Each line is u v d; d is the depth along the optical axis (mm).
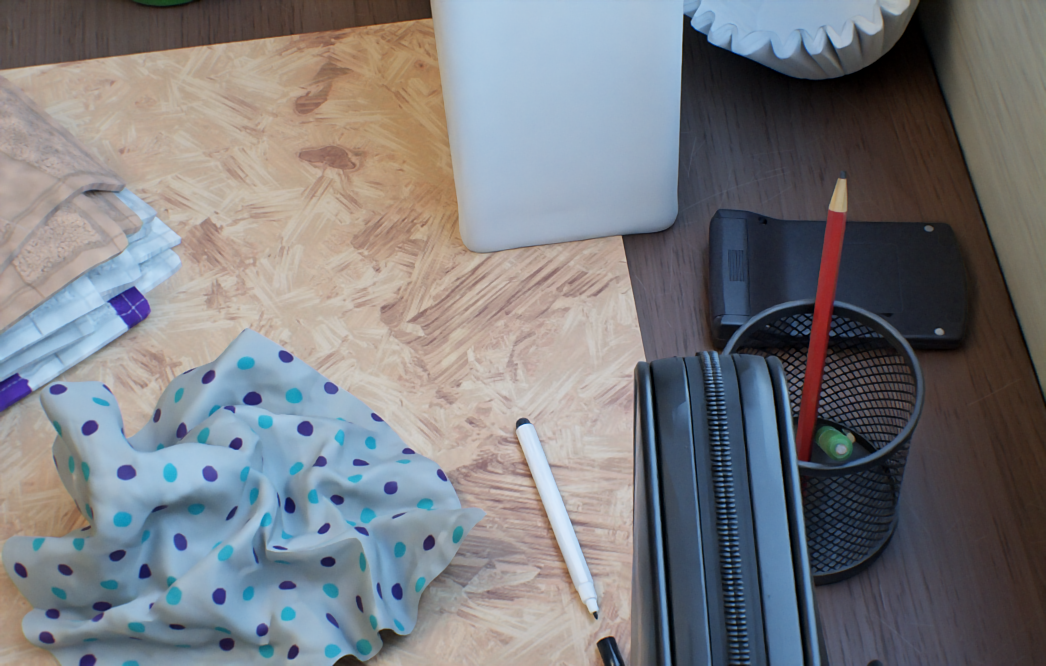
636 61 859
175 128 1011
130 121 1015
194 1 1064
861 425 871
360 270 953
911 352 795
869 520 860
